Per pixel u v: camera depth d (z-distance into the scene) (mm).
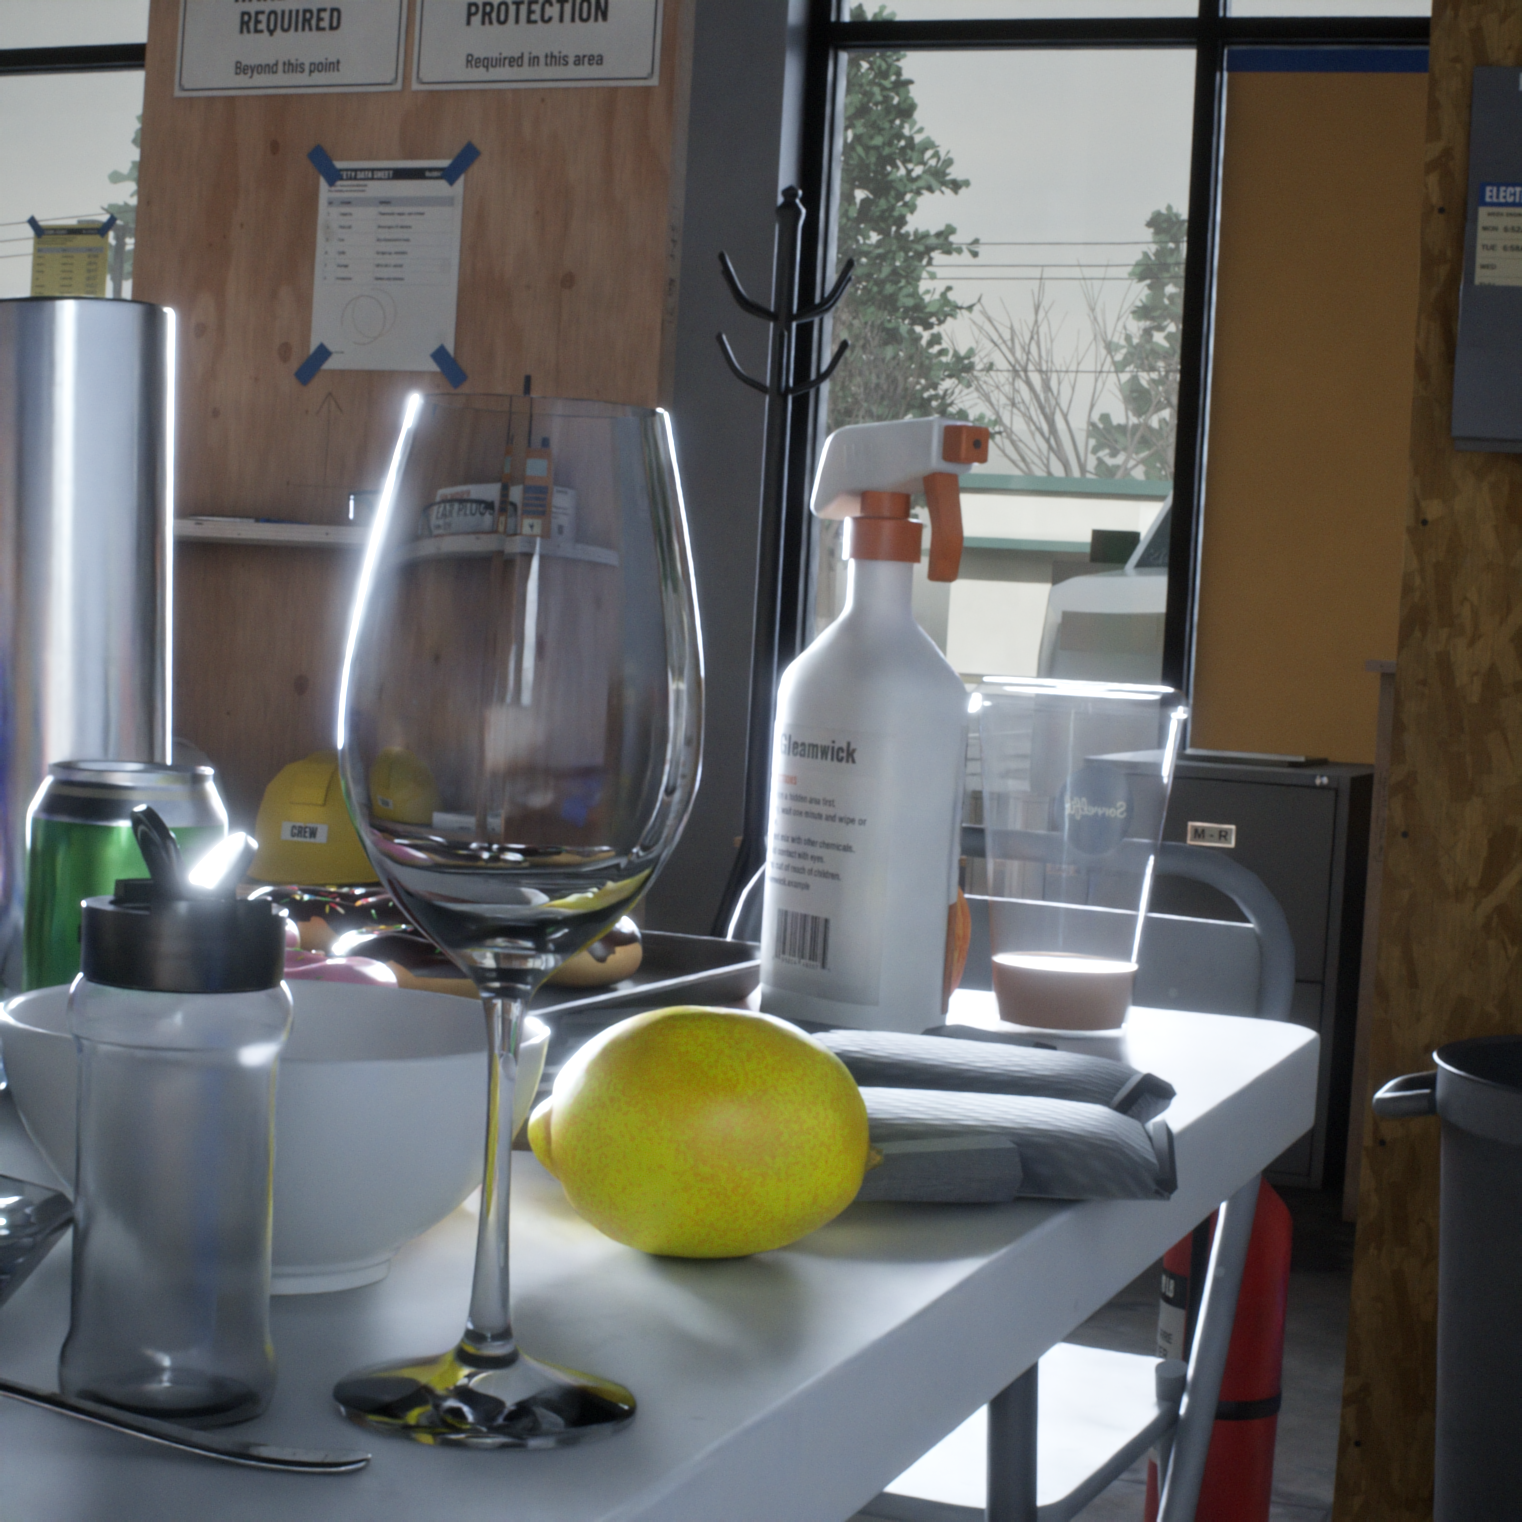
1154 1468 2900
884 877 1228
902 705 1225
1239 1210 1795
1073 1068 1067
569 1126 805
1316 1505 3072
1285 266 5705
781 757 1271
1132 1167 919
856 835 1231
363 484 3823
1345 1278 4211
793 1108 793
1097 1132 937
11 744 987
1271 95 5706
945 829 1242
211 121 3895
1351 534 5671
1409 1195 2761
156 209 3929
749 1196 790
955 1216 899
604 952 1335
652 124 3663
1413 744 2750
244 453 3887
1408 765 2752
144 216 3937
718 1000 1341
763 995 1281
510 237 3738
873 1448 740
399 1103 716
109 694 992
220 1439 602
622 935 1350
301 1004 847
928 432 1223
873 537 1249
